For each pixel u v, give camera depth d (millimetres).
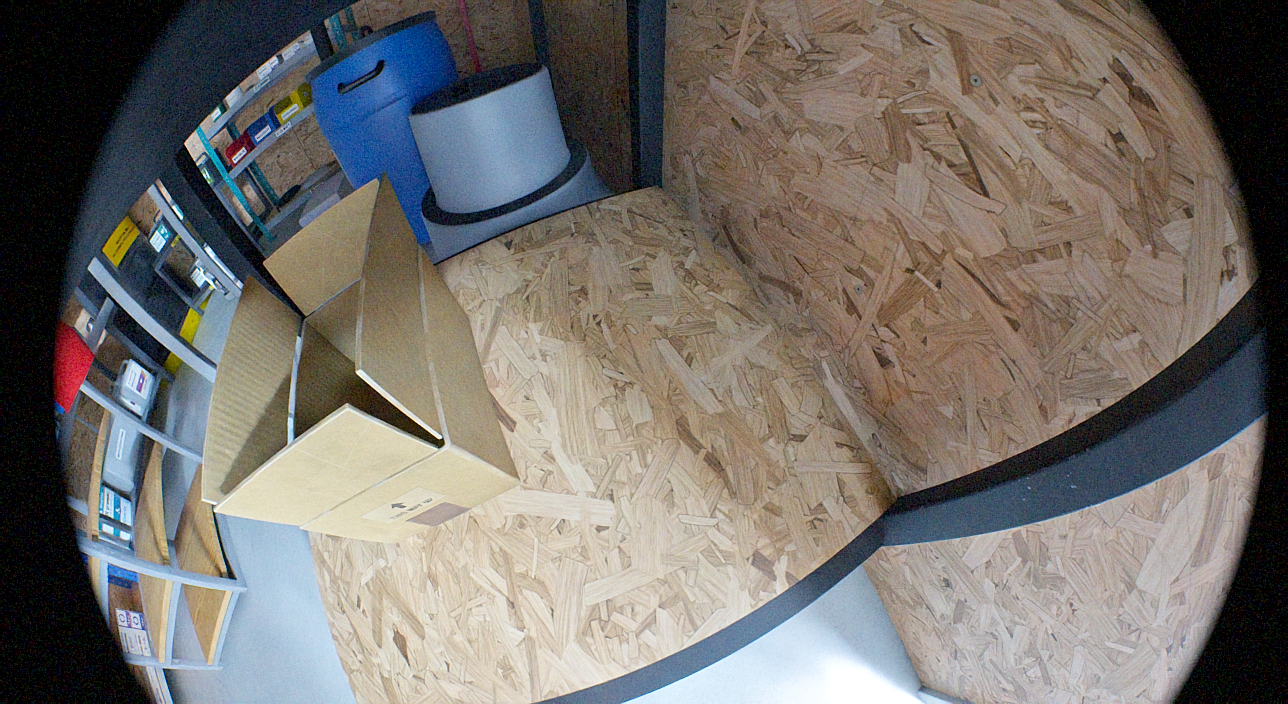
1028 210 110
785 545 274
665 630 239
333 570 227
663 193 508
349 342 291
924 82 127
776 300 421
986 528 157
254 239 802
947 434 237
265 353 162
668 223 469
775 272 398
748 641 246
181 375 531
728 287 412
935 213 178
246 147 501
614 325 382
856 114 193
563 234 457
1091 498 75
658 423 329
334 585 218
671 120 436
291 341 201
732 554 271
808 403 340
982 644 198
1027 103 73
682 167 479
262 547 351
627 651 229
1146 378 53
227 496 72
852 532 276
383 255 165
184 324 566
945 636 262
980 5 53
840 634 381
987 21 58
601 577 260
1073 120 51
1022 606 152
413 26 329
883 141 186
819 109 221
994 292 157
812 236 313
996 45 65
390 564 244
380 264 157
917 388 259
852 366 336
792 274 370
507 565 259
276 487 99
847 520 282
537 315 388
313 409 211
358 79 309
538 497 291
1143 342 53
